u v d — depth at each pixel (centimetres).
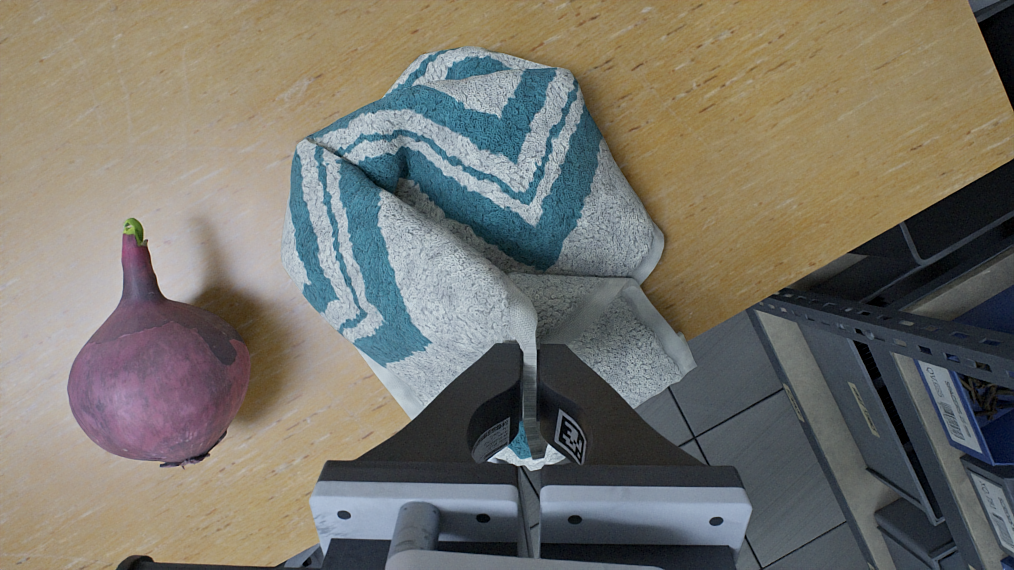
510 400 16.8
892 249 72.6
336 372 30.0
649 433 14.7
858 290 93.9
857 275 99.9
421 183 26.8
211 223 28.9
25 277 28.5
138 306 24.5
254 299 29.4
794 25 29.8
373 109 25.0
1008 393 68.9
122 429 22.6
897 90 30.5
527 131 25.1
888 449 96.8
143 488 30.0
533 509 117.0
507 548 12.1
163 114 28.2
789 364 107.0
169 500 30.1
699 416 117.4
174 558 30.5
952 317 69.8
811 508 121.1
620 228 27.3
